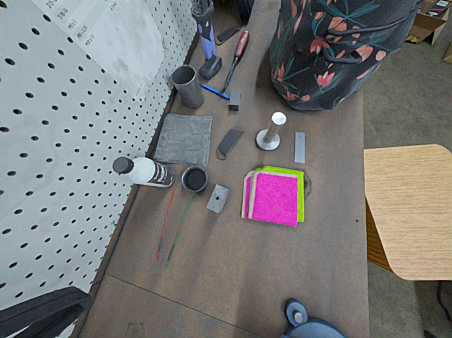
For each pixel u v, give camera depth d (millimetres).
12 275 191
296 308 296
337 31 251
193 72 418
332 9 241
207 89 508
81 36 209
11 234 182
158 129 464
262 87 486
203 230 371
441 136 1267
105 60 247
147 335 319
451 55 1428
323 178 379
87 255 289
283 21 342
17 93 165
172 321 322
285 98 423
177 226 381
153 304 335
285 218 338
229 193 393
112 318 335
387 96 1433
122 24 263
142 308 335
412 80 1457
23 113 172
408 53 1557
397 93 1431
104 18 233
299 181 367
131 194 406
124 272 361
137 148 361
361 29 246
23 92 169
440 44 1549
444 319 930
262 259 339
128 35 278
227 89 499
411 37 1581
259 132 438
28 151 182
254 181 374
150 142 440
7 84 157
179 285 341
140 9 291
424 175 652
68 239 248
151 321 325
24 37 162
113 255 376
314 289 313
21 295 204
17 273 195
